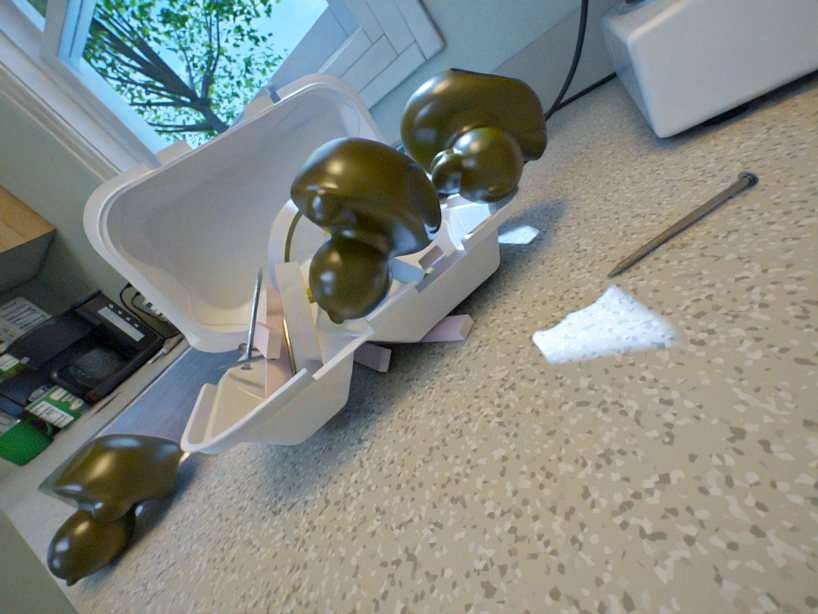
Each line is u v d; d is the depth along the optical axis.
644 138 0.255
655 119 0.214
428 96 0.194
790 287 0.115
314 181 0.143
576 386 0.133
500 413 0.145
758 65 0.186
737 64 0.189
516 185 0.192
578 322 0.157
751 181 0.156
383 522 0.138
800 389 0.094
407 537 0.127
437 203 0.188
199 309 0.275
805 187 0.141
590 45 0.426
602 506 0.099
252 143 0.280
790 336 0.104
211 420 0.193
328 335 0.211
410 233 0.161
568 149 0.330
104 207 0.233
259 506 0.193
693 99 0.202
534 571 0.097
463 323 0.200
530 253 0.228
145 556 0.226
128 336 1.109
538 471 0.117
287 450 0.220
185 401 0.752
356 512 0.150
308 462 0.198
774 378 0.099
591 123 0.347
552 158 0.337
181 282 0.274
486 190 0.184
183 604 0.171
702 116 0.204
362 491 0.157
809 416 0.089
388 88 0.535
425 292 0.195
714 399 0.103
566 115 0.422
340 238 0.166
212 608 0.158
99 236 0.234
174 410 0.733
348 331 0.244
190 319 0.263
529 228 0.255
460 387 0.171
